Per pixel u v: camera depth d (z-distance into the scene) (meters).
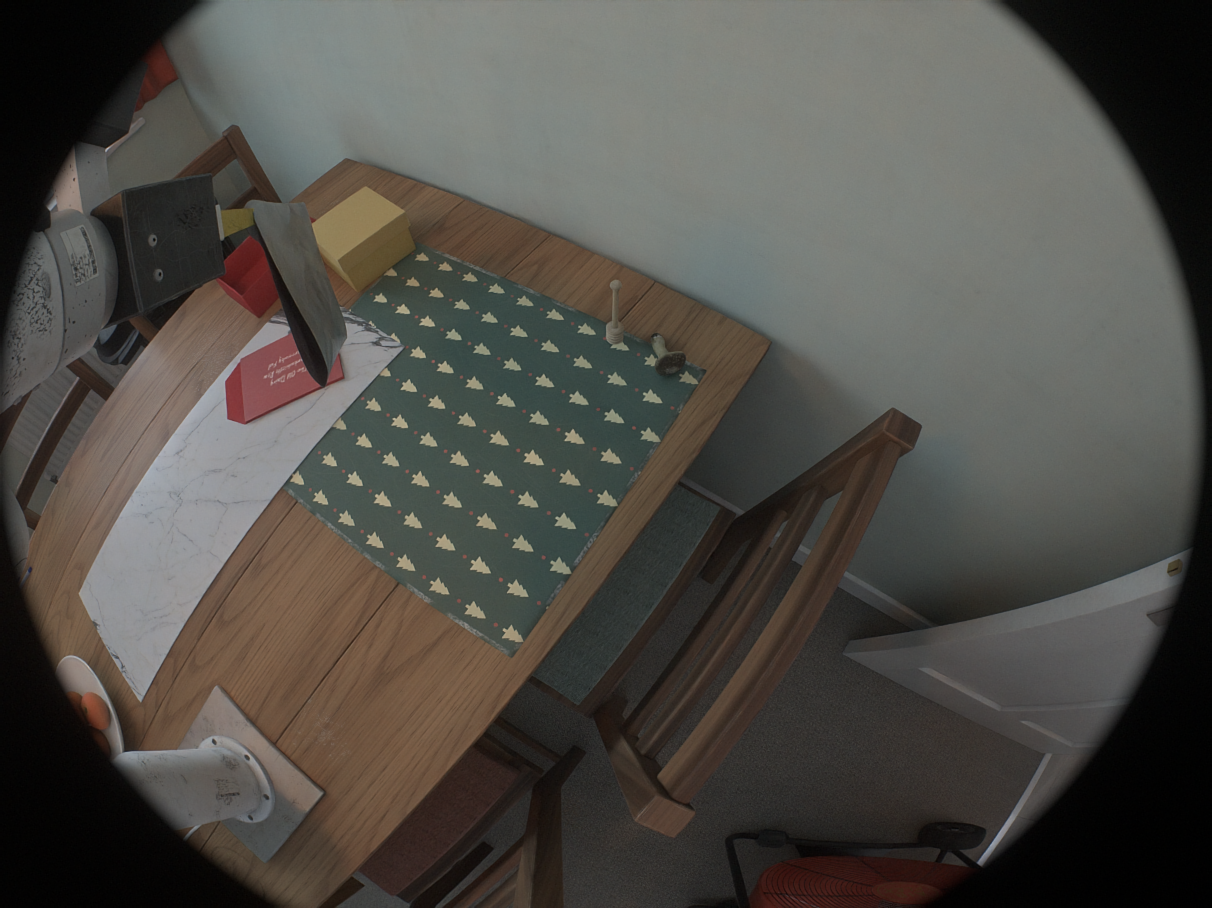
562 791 1.043
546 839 0.458
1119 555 0.494
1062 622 0.452
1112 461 0.420
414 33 0.530
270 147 1.072
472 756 0.690
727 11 0.337
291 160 1.072
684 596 1.253
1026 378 0.454
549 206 0.733
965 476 0.648
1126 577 0.358
